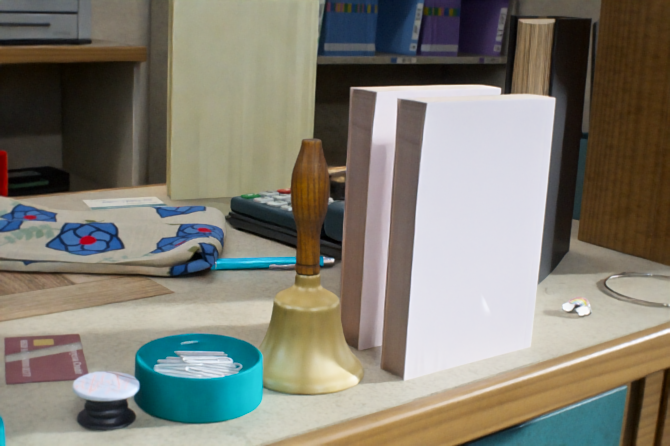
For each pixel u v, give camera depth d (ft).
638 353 2.535
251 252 3.168
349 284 2.361
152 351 2.064
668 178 3.228
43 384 2.050
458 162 2.145
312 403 2.037
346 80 11.161
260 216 3.344
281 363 2.108
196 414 1.905
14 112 8.848
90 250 2.968
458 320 2.251
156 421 1.911
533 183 2.310
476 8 11.441
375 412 2.016
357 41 9.808
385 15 10.709
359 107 2.266
